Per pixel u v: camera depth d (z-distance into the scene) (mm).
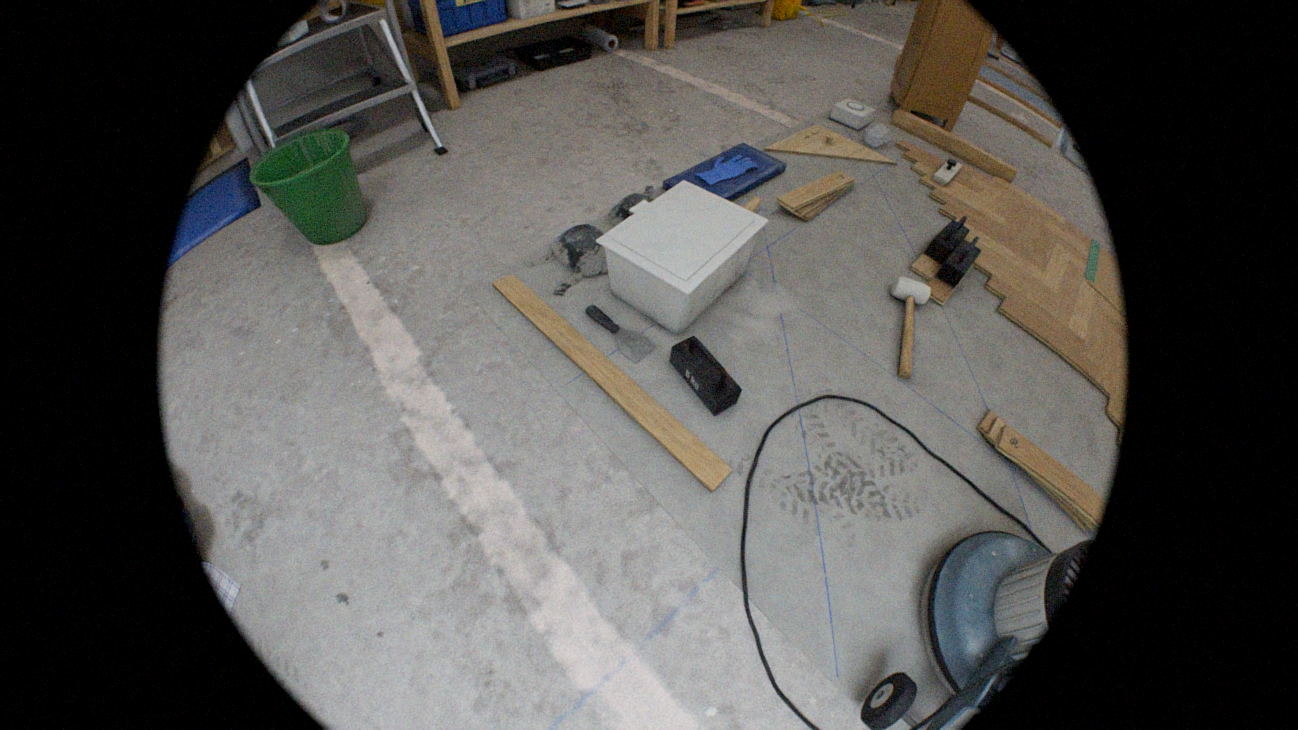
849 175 1550
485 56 2249
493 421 912
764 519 800
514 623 687
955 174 1590
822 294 1162
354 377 968
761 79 2111
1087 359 1037
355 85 1892
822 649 667
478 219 1329
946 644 606
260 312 1085
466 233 1287
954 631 600
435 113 1806
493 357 1012
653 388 968
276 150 1136
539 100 1876
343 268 1190
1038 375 1017
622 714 613
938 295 1157
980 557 657
